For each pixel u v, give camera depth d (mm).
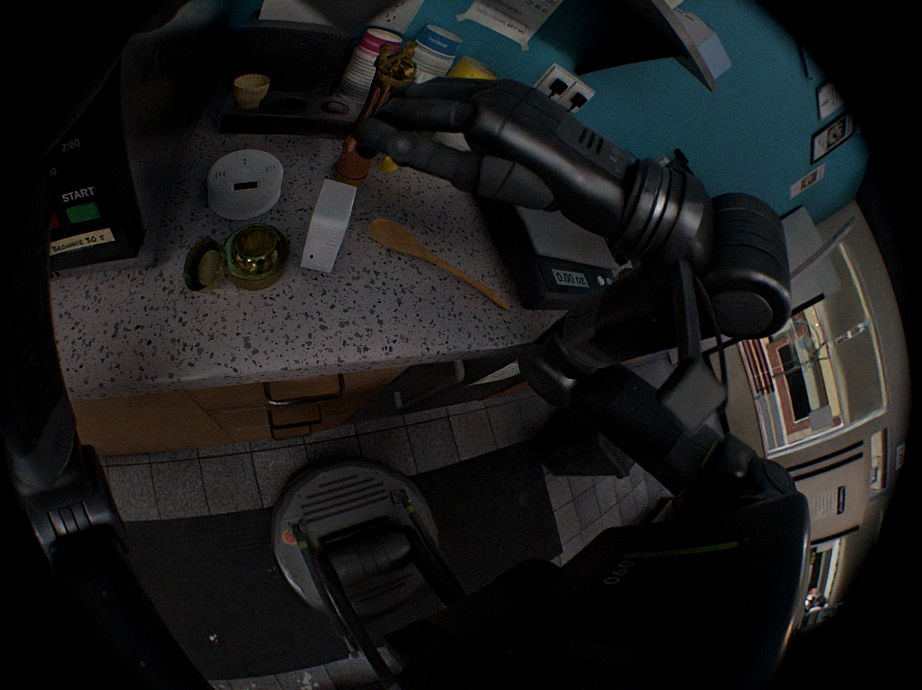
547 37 495
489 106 124
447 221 481
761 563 107
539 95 136
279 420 664
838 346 1879
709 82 388
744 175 1090
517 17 439
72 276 165
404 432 1280
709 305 131
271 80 349
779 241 109
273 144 370
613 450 1194
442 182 514
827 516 871
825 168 896
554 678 114
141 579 536
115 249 165
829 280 1309
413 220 447
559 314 536
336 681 724
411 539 789
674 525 232
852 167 758
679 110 720
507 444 1504
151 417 378
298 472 1019
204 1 112
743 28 300
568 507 1552
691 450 279
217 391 362
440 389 544
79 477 86
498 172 141
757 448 2846
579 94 654
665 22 282
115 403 274
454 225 486
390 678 425
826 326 2026
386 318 370
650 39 405
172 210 266
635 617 139
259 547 840
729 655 62
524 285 459
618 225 148
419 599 1030
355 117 417
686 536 201
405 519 908
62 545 62
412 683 145
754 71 454
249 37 253
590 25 452
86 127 64
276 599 786
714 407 103
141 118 125
